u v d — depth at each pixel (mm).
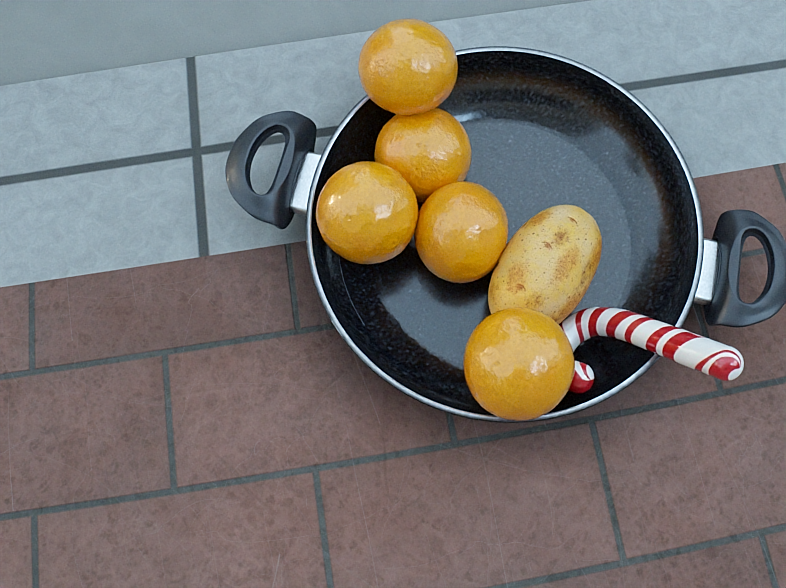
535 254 632
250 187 665
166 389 656
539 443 645
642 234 706
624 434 648
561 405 622
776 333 682
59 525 613
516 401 571
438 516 622
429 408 654
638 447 644
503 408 576
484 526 620
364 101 703
